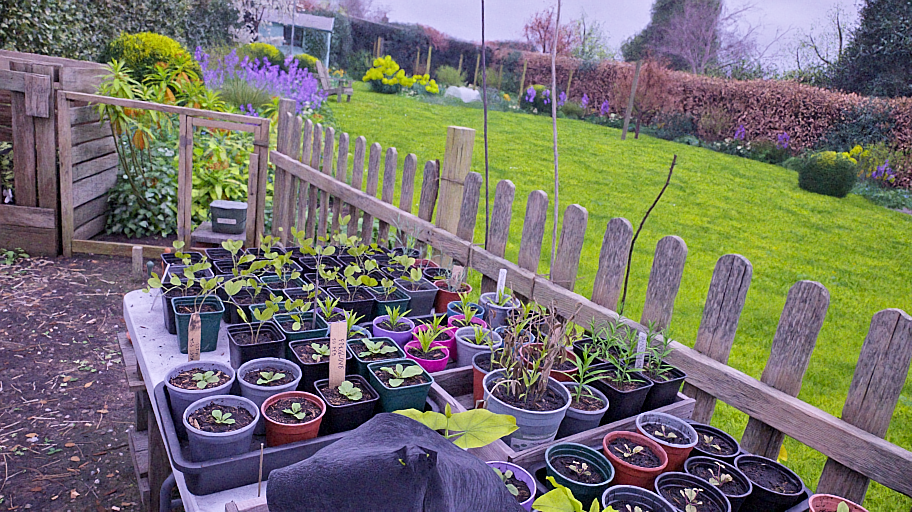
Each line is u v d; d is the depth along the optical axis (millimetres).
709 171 12633
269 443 809
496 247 1953
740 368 3272
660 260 1457
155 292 1341
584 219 1654
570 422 905
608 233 1582
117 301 3018
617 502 737
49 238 3435
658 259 1461
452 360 1207
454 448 631
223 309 1099
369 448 577
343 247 1482
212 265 1357
